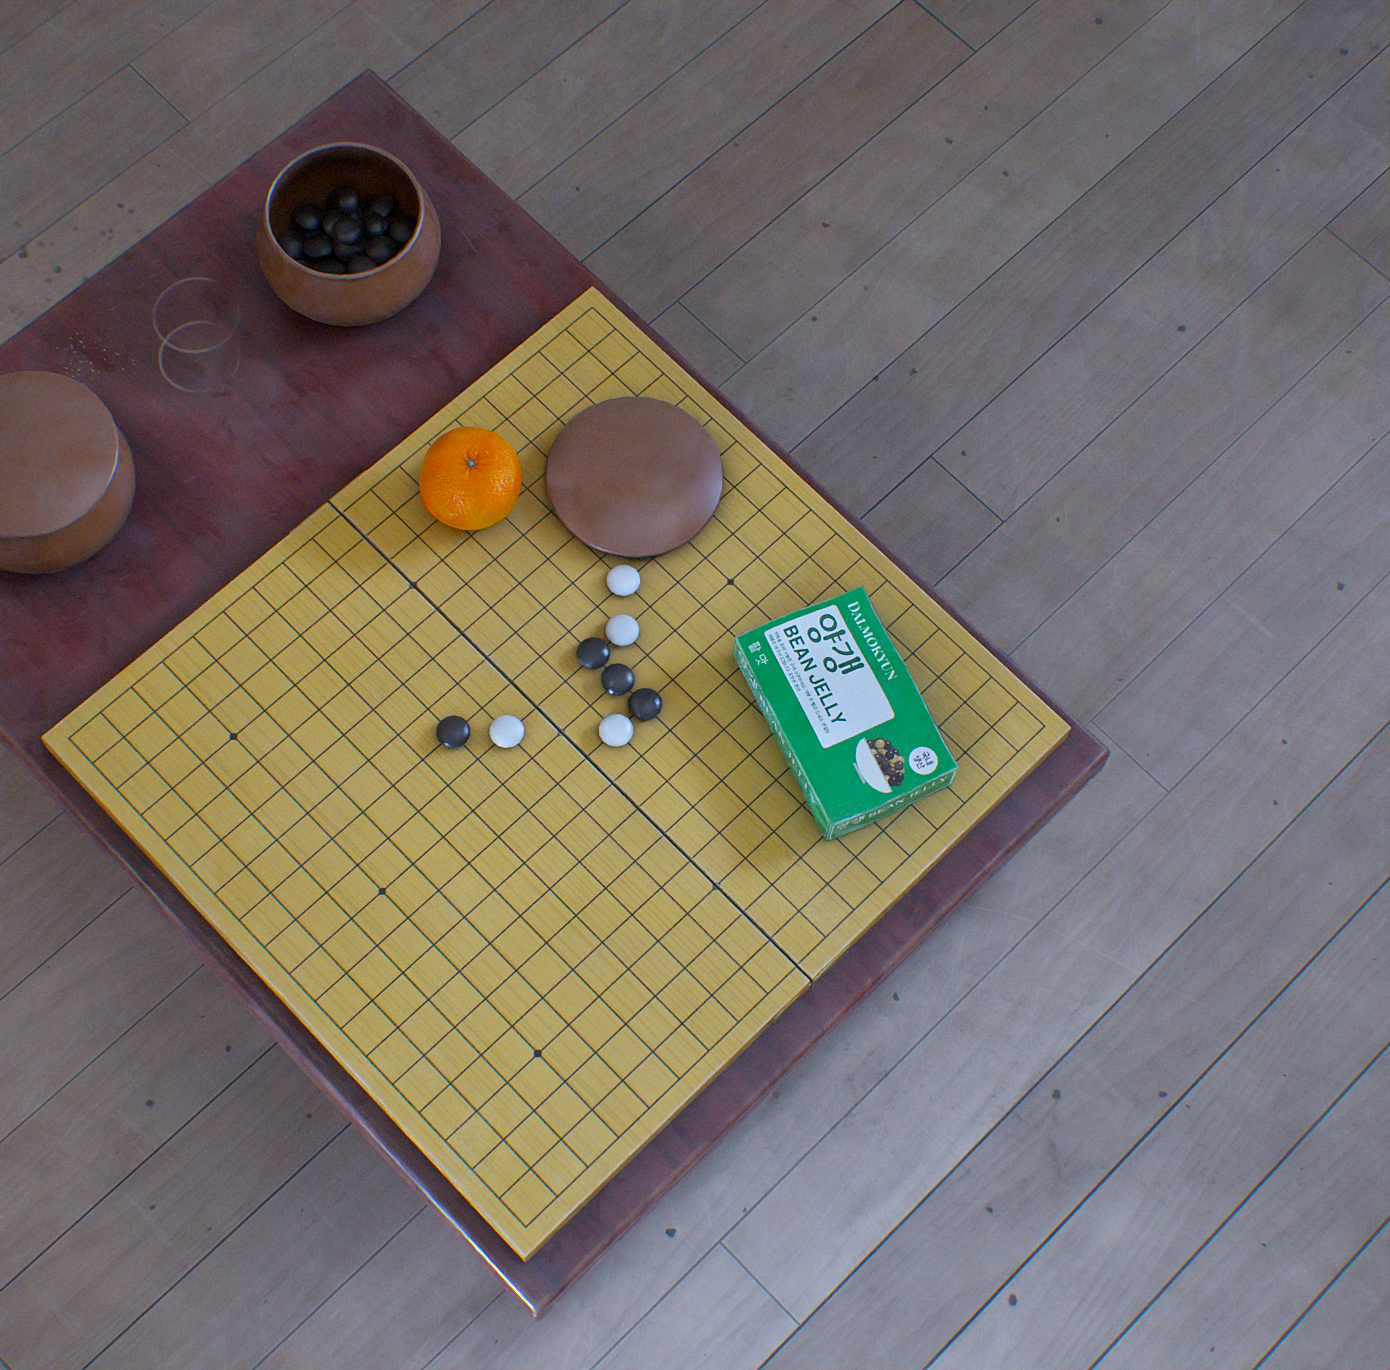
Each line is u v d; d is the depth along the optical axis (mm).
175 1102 1662
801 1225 1648
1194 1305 1639
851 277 1931
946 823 1483
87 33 1988
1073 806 1770
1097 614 1829
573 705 1502
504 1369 1604
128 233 1919
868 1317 1627
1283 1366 1626
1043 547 1848
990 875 1508
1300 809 1776
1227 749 1792
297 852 1459
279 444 1580
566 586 1532
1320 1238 1659
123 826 1461
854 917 1458
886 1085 1687
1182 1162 1675
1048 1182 1666
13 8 1995
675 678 1511
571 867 1462
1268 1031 1712
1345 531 1864
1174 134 1995
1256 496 1872
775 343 1905
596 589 1532
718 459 1559
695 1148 1419
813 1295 1631
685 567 1540
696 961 1444
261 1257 1625
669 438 1555
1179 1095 1692
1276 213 1970
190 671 1500
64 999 1686
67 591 1535
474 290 1630
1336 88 2019
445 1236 1635
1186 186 1976
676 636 1522
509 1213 1383
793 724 1472
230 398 1591
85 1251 1622
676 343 1902
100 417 1493
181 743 1482
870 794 1456
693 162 1965
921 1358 1618
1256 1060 1704
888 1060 1693
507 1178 1391
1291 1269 1650
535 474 1561
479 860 1462
